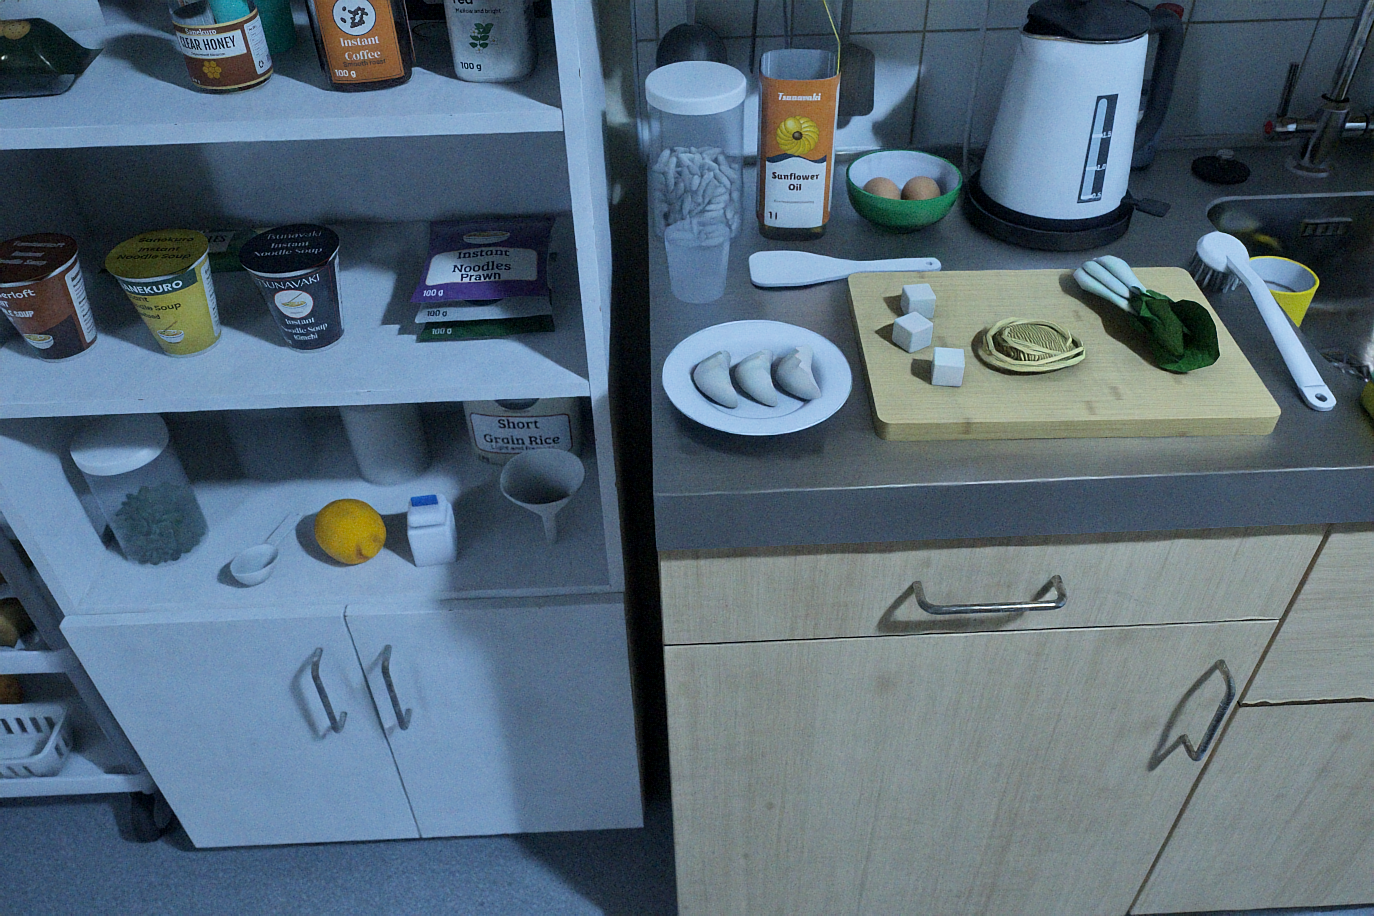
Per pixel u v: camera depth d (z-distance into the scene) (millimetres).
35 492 1181
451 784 1486
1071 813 1250
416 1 1039
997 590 987
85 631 1249
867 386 956
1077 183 1104
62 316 1072
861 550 945
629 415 1576
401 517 1355
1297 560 977
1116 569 975
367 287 1207
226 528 1346
